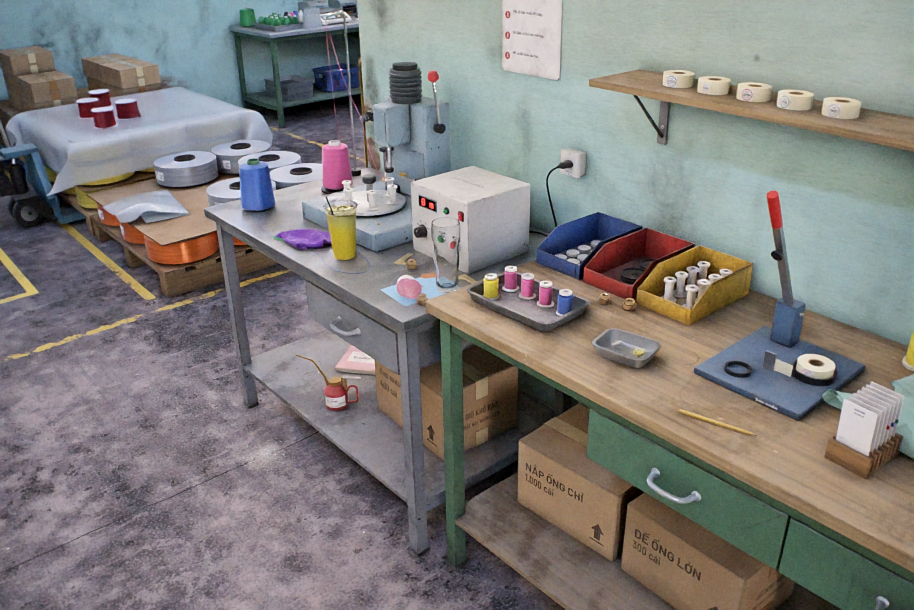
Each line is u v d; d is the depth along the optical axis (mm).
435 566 2343
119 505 2593
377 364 2660
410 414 2159
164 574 2319
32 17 6124
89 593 2251
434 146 2542
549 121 2379
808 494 1315
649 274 1949
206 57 7152
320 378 2937
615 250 2113
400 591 2257
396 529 2486
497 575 2308
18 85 5589
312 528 2493
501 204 2237
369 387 2878
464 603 2215
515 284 2015
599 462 1709
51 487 2675
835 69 1694
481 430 2543
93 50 6504
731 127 1928
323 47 7888
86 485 2685
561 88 2304
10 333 3673
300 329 3674
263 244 2485
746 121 1893
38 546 2421
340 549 2409
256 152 4847
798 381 1600
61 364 3414
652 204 2183
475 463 2478
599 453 1700
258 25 6962
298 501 2608
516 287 2023
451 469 2180
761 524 1422
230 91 7410
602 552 2109
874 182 1704
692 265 2066
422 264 2311
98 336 3637
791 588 1958
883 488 1323
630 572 2043
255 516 2544
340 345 3155
